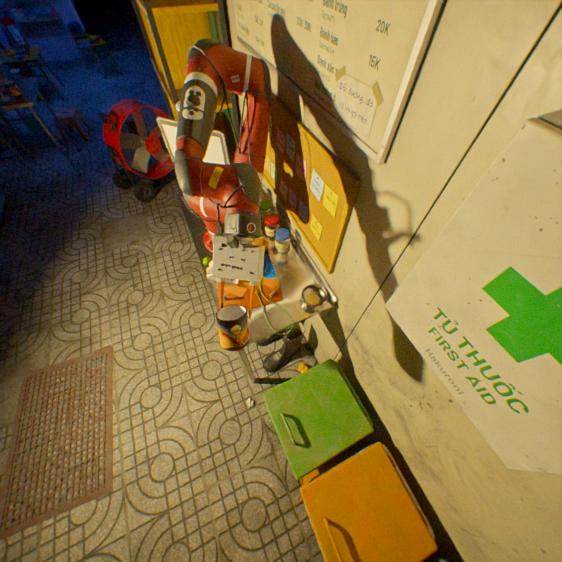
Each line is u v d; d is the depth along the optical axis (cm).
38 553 120.3
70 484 134.7
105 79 437.3
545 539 51.1
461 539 80.7
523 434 32.6
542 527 50.7
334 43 55.6
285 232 117.0
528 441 32.3
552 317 25.1
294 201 107.8
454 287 34.5
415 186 50.4
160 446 144.7
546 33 27.8
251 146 80.7
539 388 28.7
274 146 107.3
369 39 47.2
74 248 225.3
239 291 110.7
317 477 93.2
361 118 55.8
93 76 443.7
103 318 188.2
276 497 133.2
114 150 223.9
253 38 90.7
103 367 167.9
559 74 28.0
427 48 39.5
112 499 131.6
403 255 60.3
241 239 62.3
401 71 43.6
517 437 33.6
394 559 81.0
